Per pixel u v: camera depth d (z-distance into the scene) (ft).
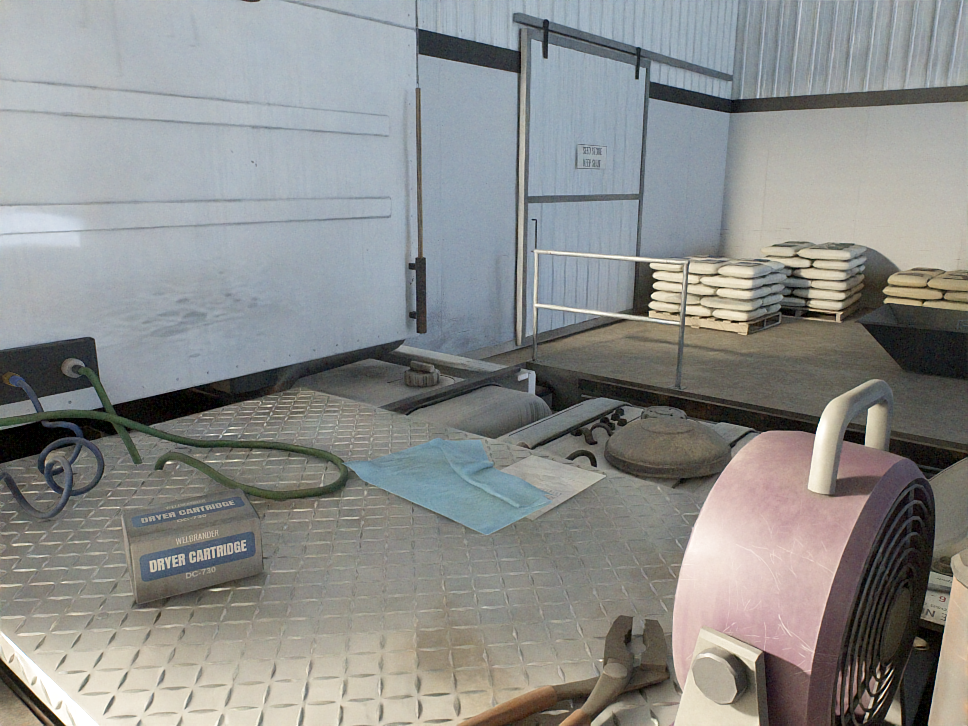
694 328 27.562
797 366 21.982
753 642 1.745
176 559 3.354
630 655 2.883
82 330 5.410
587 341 25.231
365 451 5.228
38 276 5.126
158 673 2.873
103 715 2.647
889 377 20.803
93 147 5.277
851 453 1.922
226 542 3.453
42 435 7.187
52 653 2.987
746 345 24.756
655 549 3.862
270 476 4.779
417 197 7.674
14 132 4.882
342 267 7.223
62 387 5.274
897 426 16.632
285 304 6.768
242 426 5.740
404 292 7.942
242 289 6.395
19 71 4.851
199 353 6.170
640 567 3.681
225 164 6.092
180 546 3.350
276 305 6.693
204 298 6.129
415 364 7.735
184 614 3.262
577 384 21.345
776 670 1.718
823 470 1.769
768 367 21.844
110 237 5.464
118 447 5.278
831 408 1.783
